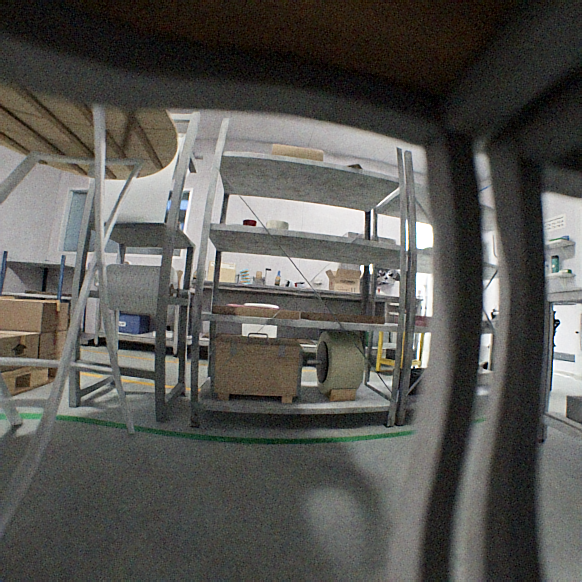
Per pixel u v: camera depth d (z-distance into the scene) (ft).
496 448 0.707
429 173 0.741
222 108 0.655
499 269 0.793
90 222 3.453
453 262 0.641
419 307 9.444
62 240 9.544
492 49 0.487
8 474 1.954
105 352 7.373
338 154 11.573
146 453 2.559
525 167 0.702
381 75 0.615
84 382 4.396
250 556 1.455
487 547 0.692
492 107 0.538
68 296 8.865
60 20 0.494
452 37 0.499
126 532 1.523
